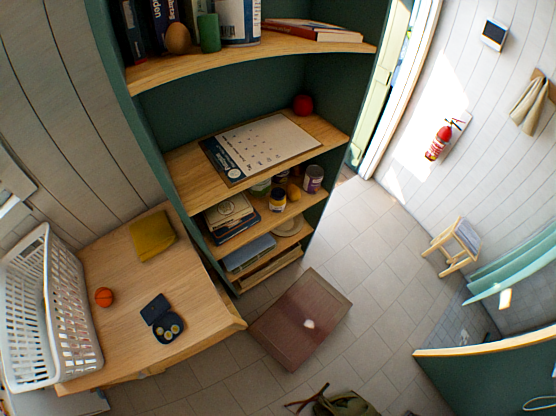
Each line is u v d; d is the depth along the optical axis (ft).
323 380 3.306
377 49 1.199
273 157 1.765
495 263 2.973
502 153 2.450
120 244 1.967
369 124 5.131
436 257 4.821
